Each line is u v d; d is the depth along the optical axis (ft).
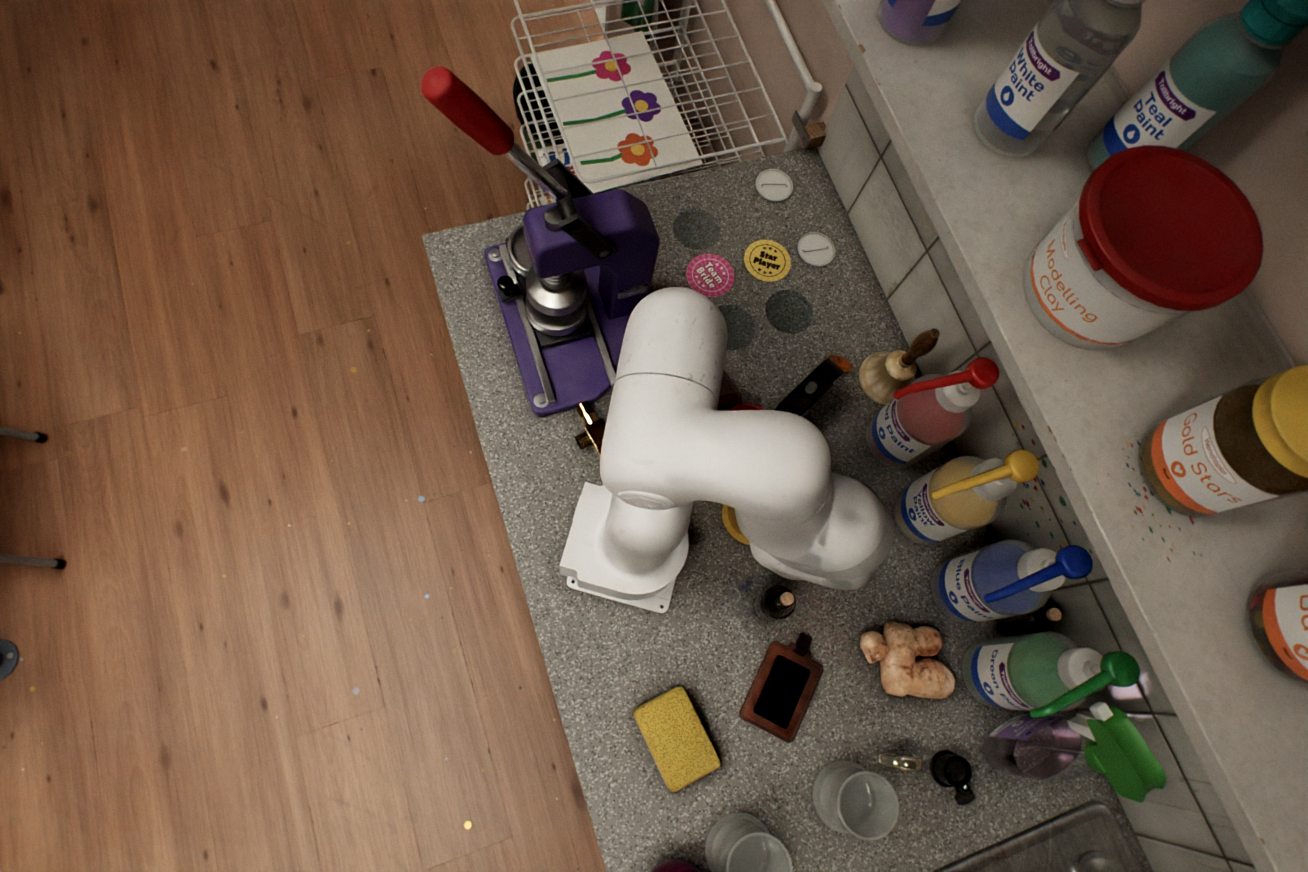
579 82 4.502
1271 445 1.551
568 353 3.489
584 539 3.041
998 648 3.047
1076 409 1.913
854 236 3.910
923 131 2.131
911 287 3.574
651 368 1.858
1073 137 2.182
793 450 1.747
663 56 5.955
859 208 3.812
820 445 1.781
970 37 2.258
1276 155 1.938
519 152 2.378
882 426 3.363
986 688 3.095
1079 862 3.076
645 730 2.983
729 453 1.750
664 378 1.843
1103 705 2.564
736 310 3.705
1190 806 2.809
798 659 3.206
